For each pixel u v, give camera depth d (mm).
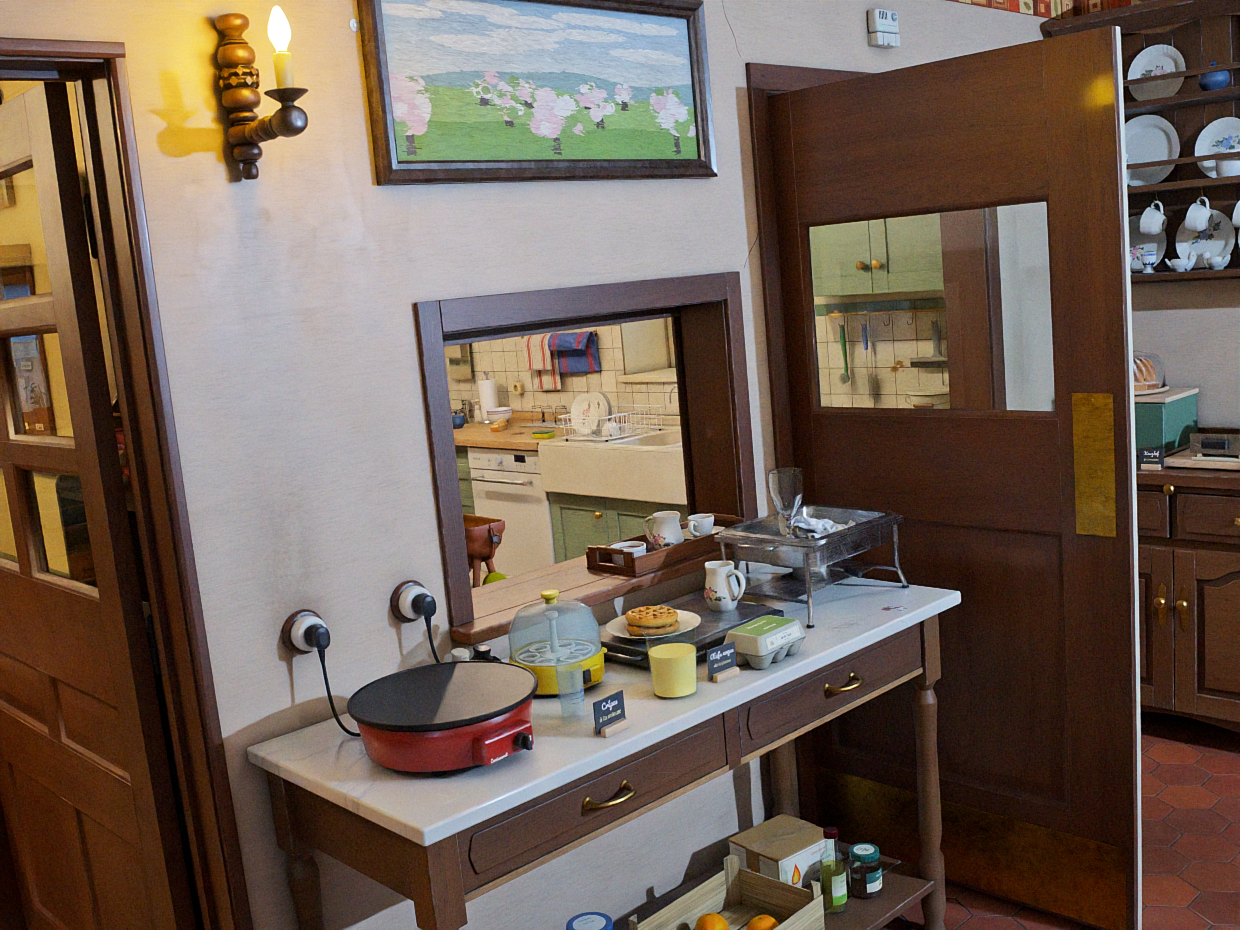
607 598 2754
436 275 2485
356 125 2340
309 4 2256
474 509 6389
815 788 3427
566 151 2695
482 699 2079
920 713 2871
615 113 2789
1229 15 3882
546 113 2651
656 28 2863
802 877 2954
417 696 2124
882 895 2888
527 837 2038
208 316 2157
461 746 2004
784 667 2418
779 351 3213
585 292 2743
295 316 2274
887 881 2951
